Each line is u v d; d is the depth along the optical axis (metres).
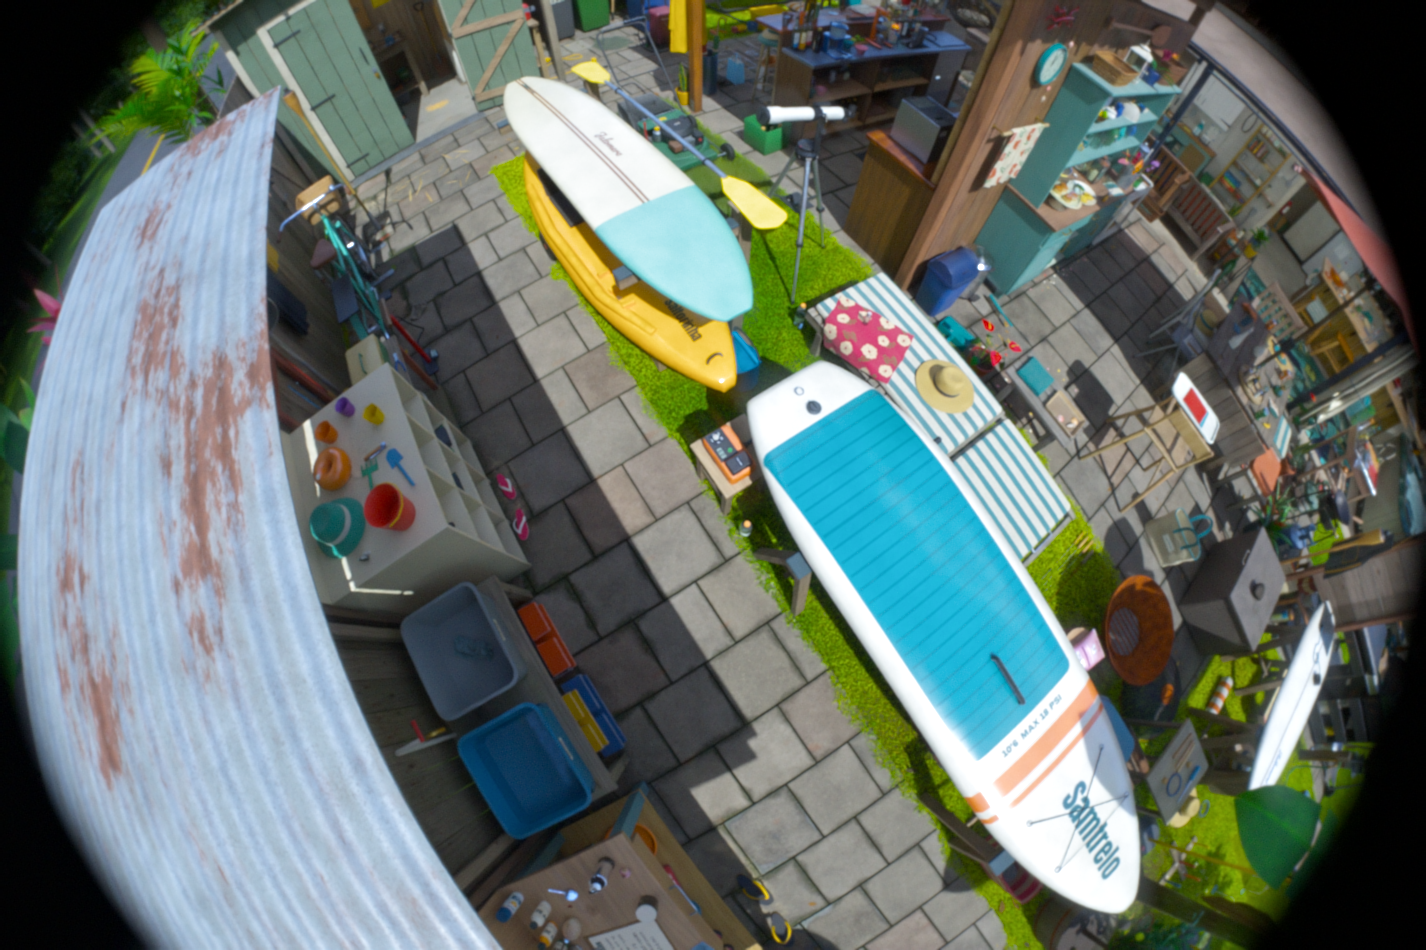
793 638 2.531
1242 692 2.146
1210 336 2.681
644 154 2.215
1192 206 3.262
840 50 3.013
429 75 4.489
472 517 2.332
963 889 2.020
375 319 2.995
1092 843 1.375
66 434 0.495
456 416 2.951
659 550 2.683
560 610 2.581
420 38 3.927
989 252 2.927
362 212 3.679
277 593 0.486
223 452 0.542
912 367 2.623
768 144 3.606
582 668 2.485
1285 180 2.838
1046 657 1.677
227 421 0.561
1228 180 3.615
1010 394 2.987
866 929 1.977
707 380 2.474
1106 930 1.557
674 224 2.052
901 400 2.557
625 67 4.327
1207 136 3.566
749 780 2.295
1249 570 2.020
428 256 3.416
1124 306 3.297
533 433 2.906
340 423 1.848
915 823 2.182
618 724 2.392
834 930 1.986
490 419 2.940
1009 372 2.539
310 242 3.097
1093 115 1.712
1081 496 2.756
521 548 2.688
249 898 0.319
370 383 1.906
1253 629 1.895
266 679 0.443
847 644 2.516
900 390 2.574
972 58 4.316
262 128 0.902
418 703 1.845
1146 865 1.901
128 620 0.419
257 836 0.361
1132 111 1.919
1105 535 2.668
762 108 1.951
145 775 0.340
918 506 1.875
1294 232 3.792
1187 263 3.583
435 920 0.370
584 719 2.229
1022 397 2.555
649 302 2.578
